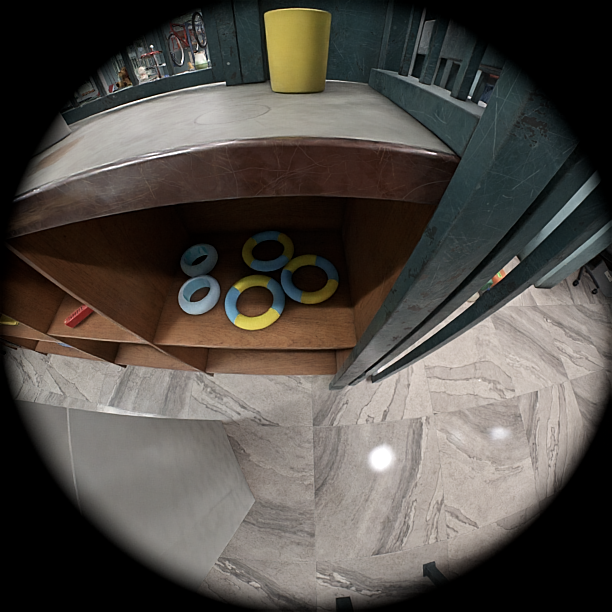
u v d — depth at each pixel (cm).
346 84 27.6
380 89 23.3
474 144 10.2
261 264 65.9
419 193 14.8
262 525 65.5
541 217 13.3
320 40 16.0
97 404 84.4
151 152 12.0
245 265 69.9
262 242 75.4
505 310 120.9
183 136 13.1
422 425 87.7
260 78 26.8
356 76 28.5
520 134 7.5
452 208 13.6
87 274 33.1
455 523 63.1
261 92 22.0
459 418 88.3
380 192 14.9
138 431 34.4
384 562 57.0
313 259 67.6
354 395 95.7
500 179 10.1
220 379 97.5
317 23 14.3
